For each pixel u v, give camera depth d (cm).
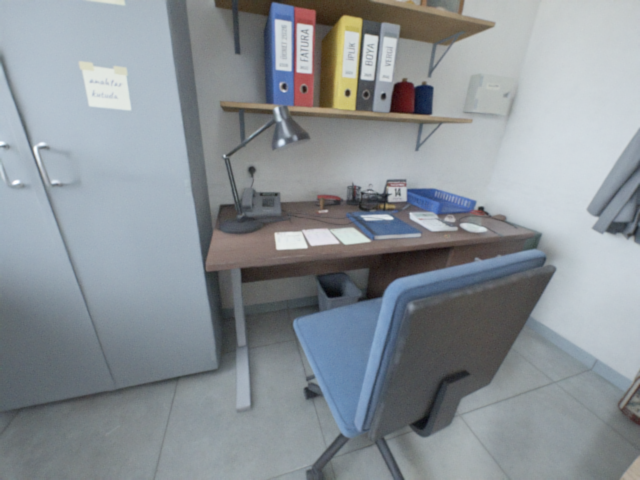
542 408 113.2
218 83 115.8
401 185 150.6
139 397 111.1
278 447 95.5
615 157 120.7
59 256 84.3
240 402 106.9
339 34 98.9
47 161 75.0
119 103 74.9
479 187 182.2
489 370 64.6
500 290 47.2
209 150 124.6
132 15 69.0
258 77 119.4
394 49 103.0
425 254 119.1
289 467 89.9
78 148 76.0
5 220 77.2
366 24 97.6
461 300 43.1
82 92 71.8
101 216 84.2
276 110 80.7
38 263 83.8
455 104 153.3
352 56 99.9
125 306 97.2
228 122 122.6
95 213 83.3
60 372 99.2
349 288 156.2
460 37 126.3
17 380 95.6
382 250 90.1
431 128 154.5
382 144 149.2
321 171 144.6
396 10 102.2
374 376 49.3
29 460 88.4
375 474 88.9
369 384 50.7
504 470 91.2
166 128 80.5
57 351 96.0
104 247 87.8
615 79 118.8
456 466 91.9
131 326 100.8
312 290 172.9
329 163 144.3
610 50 119.7
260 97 122.6
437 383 55.1
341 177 149.4
